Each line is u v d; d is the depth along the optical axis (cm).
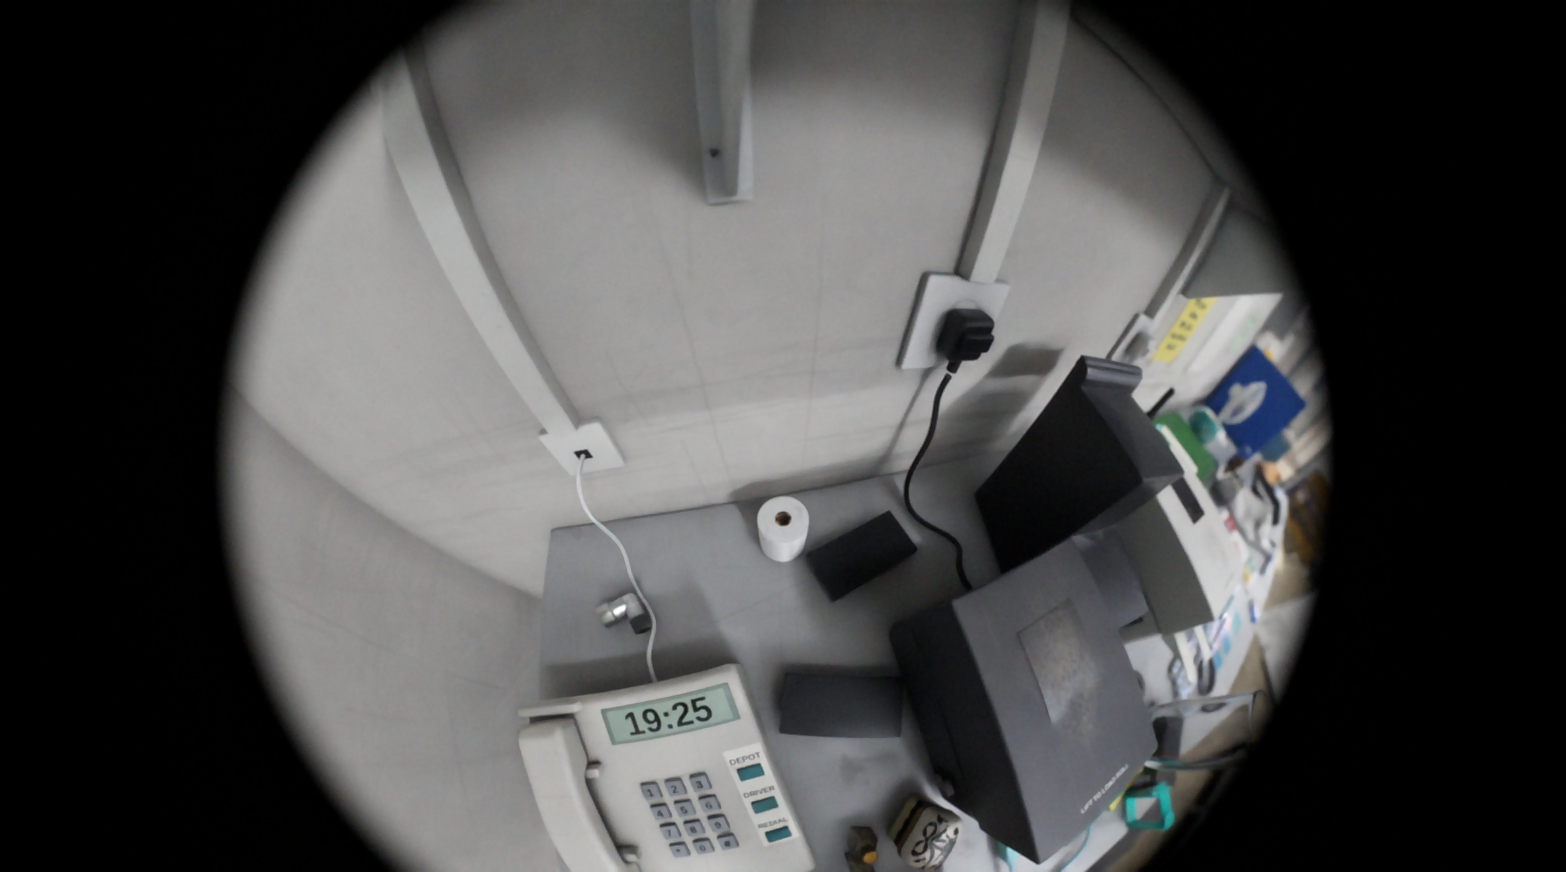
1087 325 23.4
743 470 33.0
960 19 5.1
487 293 11.8
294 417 10.0
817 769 20.8
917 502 37.0
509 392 18.8
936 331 21.4
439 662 27.4
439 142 5.4
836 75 8.3
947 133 10.6
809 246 16.0
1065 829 6.7
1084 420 19.2
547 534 36.2
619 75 6.9
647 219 13.0
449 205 7.6
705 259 15.6
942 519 35.5
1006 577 17.2
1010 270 18.2
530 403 18.4
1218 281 12.8
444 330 13.3
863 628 28.7
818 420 28.9
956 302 19.4
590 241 13.0
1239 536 26.3
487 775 25.2
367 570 20.2
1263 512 22.6
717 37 6.0
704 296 17.4
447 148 6.0
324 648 10.8
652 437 26.3
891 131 10.7
